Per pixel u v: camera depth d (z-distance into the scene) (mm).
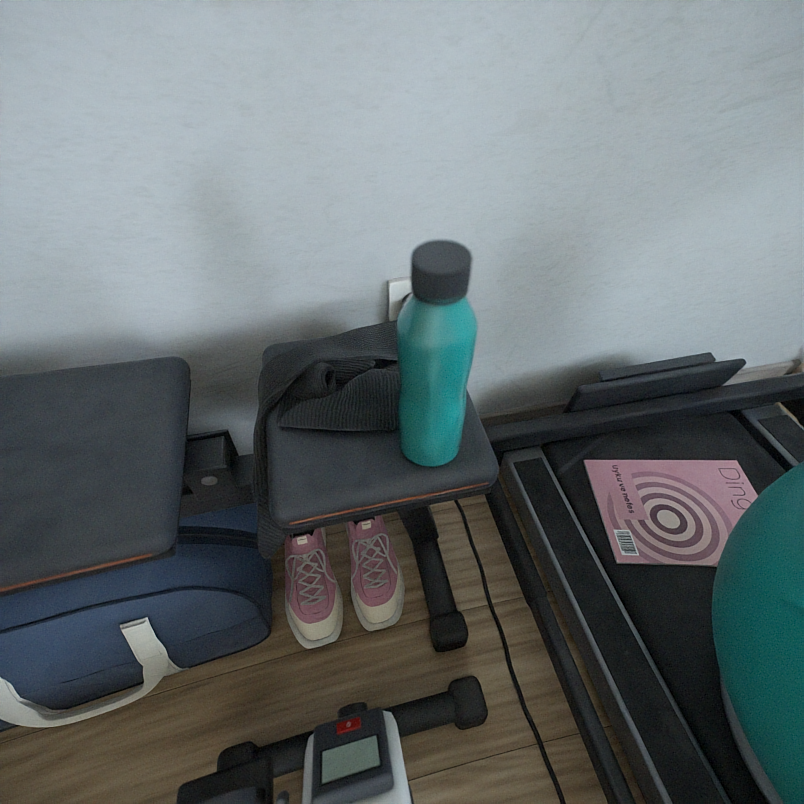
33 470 550
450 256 386
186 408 628
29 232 631
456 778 741
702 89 686
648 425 1055
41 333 729
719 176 788
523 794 732
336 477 540
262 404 606
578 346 1000
